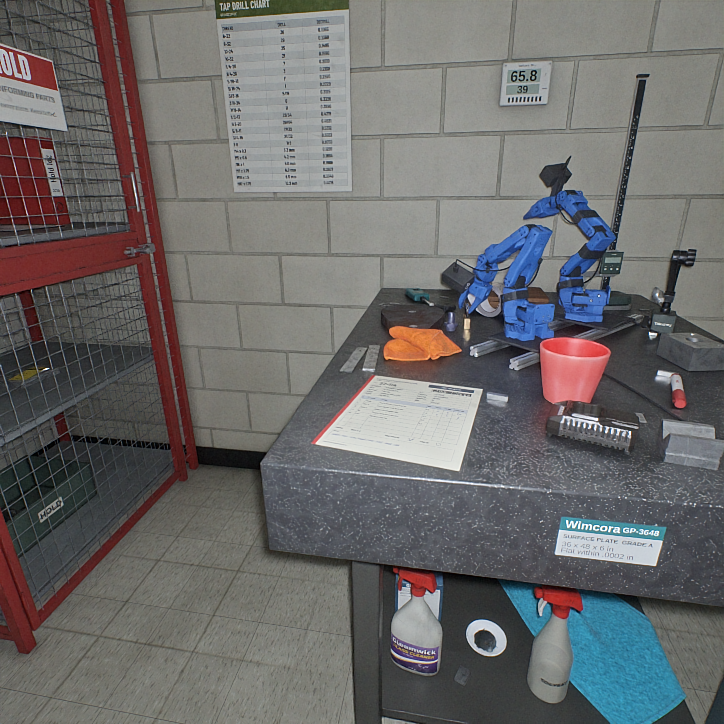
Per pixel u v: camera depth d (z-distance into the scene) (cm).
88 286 199.9
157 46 161.0
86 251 145.7
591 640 113.1
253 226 177.9
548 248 162.3
